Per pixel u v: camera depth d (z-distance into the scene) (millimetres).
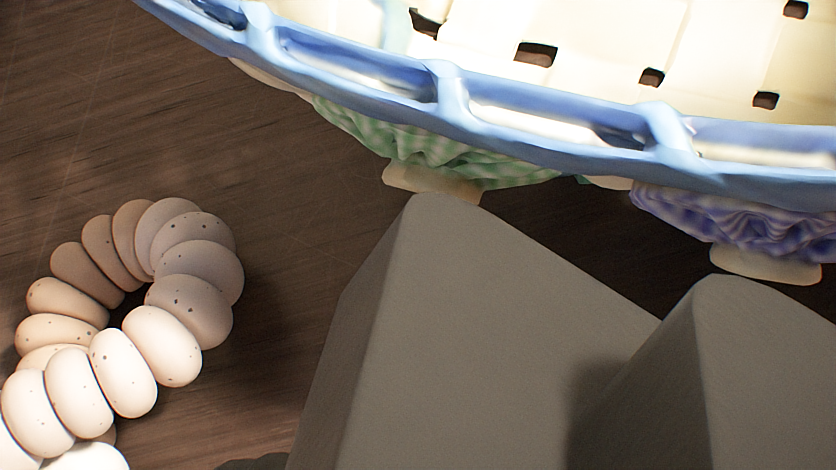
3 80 376
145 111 359
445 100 203
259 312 327
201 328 299
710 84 317
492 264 58
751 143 191
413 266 54
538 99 201
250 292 330
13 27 383
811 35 315
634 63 323
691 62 320
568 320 58
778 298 53
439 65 205
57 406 287
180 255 305
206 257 305
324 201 334
